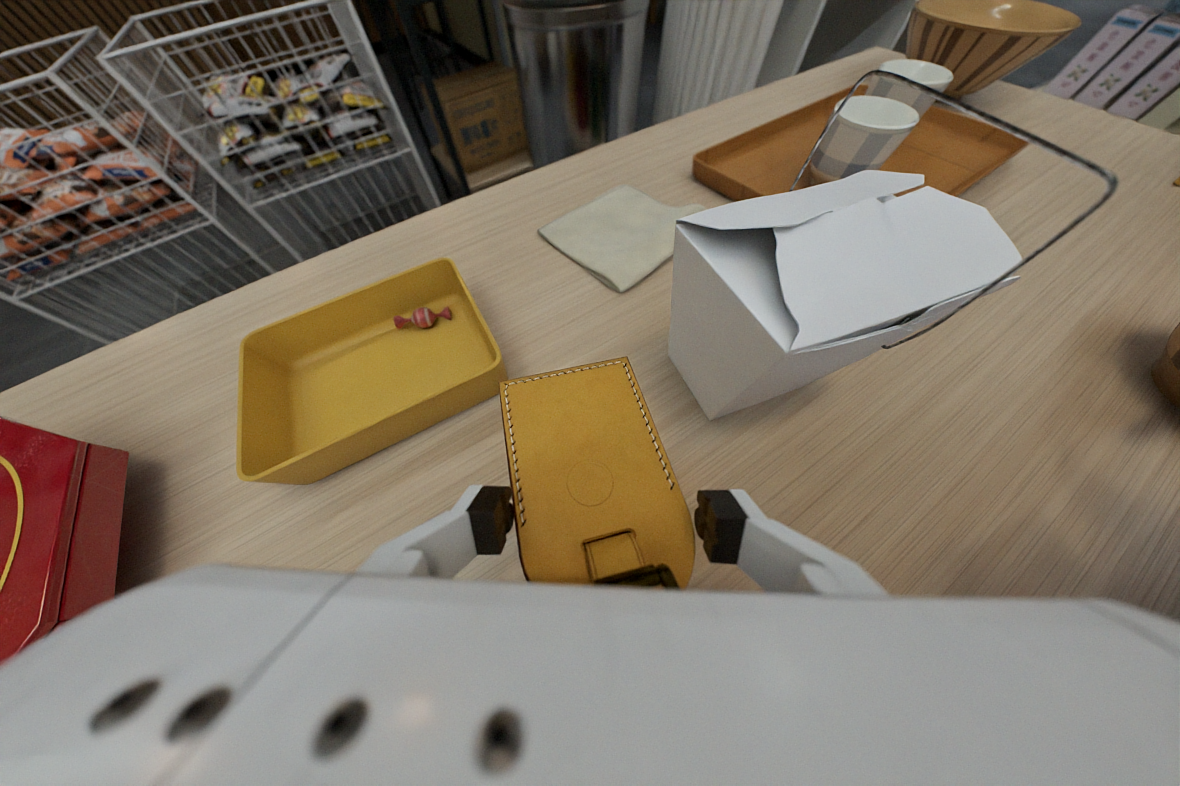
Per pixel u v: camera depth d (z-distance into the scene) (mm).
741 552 85
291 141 867
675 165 355
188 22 1558
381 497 190
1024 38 313
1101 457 176
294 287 290
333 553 176
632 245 270
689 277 148
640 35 717
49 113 1517
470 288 275
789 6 745
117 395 240
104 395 241
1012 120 373
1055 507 166
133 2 1432
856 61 485
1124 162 321
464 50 2716
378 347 243
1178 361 180
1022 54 328
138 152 729
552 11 624
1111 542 156
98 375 252
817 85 445
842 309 105
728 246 133
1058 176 312
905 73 319
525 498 109
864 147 259
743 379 138
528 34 675
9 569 131
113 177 764
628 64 734
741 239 136
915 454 184
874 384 208
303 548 178
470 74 1210
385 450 205
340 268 299
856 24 919
